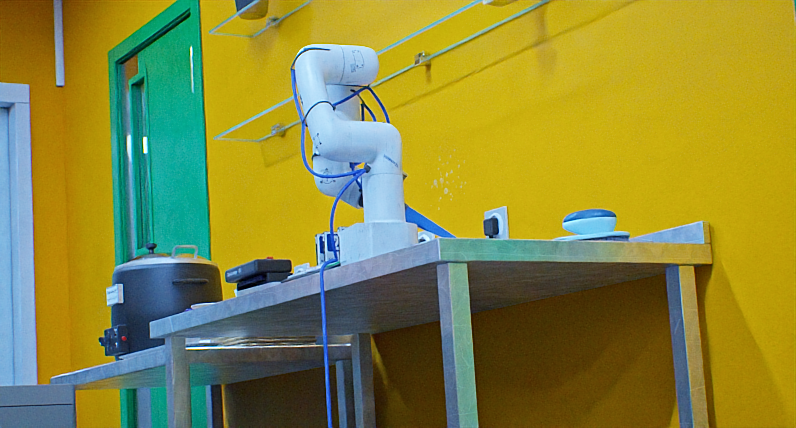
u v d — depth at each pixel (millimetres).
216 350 3867
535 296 3342
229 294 4863
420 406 3853
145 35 5516
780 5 2809
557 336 3368
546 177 3418
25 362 6059
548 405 3390
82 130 6115
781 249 2791
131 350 4417
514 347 3508
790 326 2767
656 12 3108
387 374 3998
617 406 3183
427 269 2741
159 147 5437
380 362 4031
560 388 3354
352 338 4012
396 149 2979
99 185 5928
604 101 3246
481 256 2668
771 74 2824
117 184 5723
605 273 2985
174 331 3628
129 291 4440
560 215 3370
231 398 4830
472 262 2682
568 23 3362
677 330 2918
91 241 5990
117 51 5759
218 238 4947
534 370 3438
